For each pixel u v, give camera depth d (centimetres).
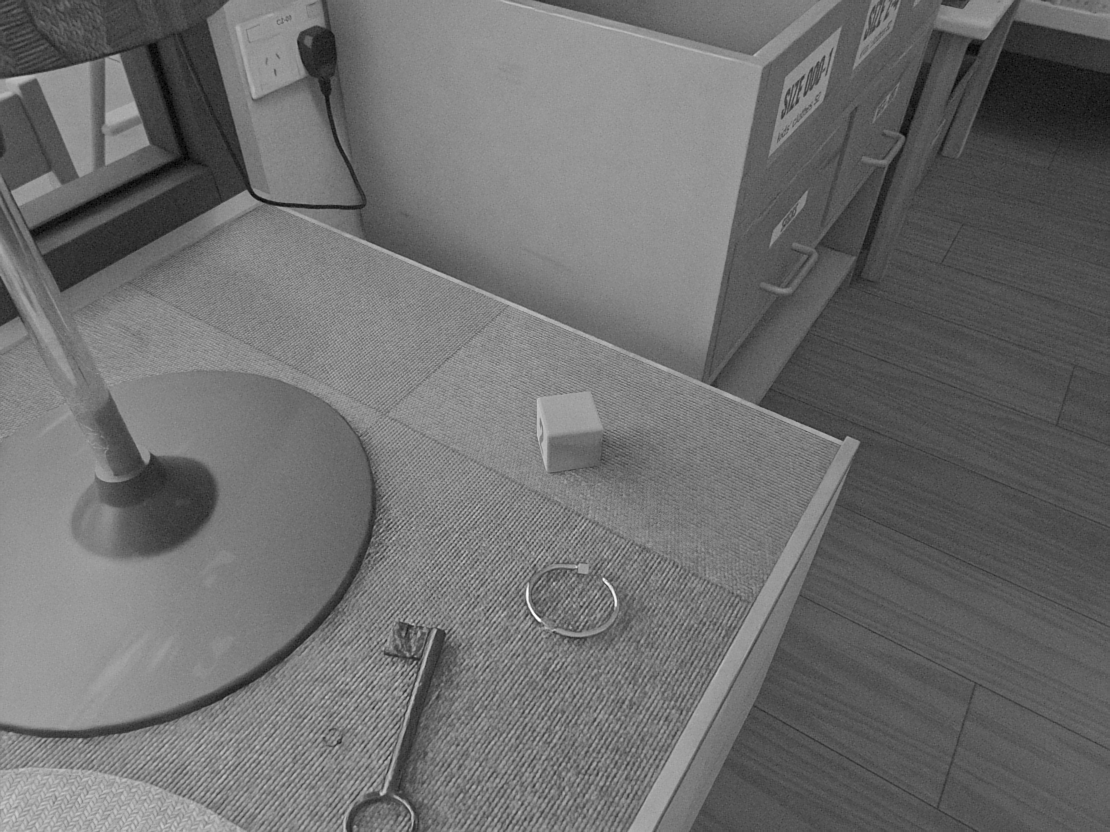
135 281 84.4
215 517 60.9
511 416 71.9
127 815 47.2
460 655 55.9
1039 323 155.3
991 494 125.7
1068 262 169.7
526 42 79.6
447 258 104.8
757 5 90.6
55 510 61.2
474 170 93.2
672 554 62.0
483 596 59.2
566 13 76.2
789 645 107.1
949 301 159.6
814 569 115.5
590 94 79.1
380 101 94.9
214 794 49.2
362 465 66.2
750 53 94.2
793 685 103.2
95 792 47.7
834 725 99.7
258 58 86.7
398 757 49.9
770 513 64.9
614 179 83.5
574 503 65.3
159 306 81.7
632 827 48.3
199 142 90.2
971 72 174.4
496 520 63.9
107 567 57.7
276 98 91.9
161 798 48.1
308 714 52.8
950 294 161.2
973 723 100.2
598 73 77.3
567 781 50.2
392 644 55.6
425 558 61.3
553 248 93.7
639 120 77.9
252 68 86.7
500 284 102.2
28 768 47.9
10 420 70.4
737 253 84.5
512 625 57.6
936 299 160.0
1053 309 158.5
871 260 160.9
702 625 57.9
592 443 65.8
